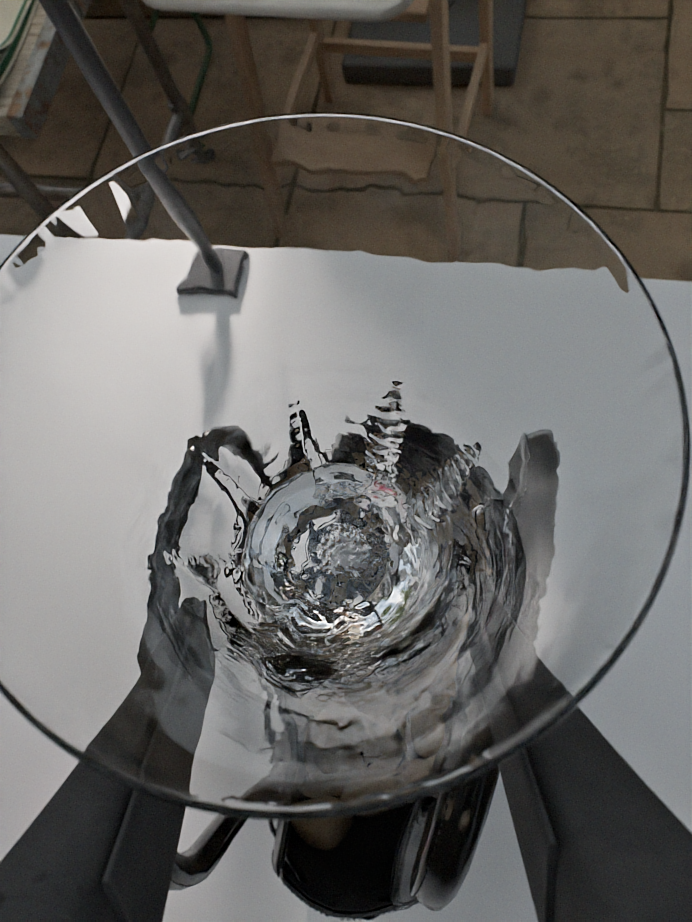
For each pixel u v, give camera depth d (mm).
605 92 1704
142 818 90
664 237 1556
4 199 1898
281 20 1951
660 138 1644
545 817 80
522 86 1748
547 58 1763
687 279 1516
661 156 1628
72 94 1985
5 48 952
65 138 1936
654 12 1759
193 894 584
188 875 266
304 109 1834
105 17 2073
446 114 1232
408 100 1791
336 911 395
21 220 1865
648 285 694
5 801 632
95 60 499
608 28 1765
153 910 91
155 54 1521
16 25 962
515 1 1752
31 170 1918
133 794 90
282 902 572
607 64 1730
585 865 74
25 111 921
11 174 1143
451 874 225
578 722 92
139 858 88
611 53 1738
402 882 381
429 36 1759
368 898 420
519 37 1718
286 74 1883
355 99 1819
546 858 79
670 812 79
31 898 76
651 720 572
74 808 87
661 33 1735
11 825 624
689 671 579
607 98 1698
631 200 1599
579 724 92
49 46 950
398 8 849
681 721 568
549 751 88
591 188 1626
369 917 412
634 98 1686
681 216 1566
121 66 1990
